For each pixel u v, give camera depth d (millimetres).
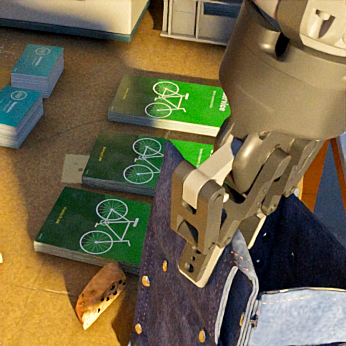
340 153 1031
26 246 825
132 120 1013
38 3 1147
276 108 346
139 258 799
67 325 741
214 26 1171
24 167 932
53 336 729
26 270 797
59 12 1150
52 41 1183
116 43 1186
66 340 726
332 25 305
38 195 893
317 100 340
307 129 350
